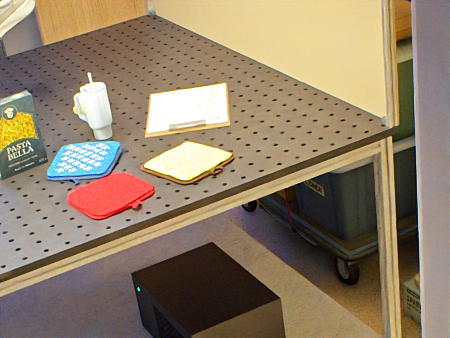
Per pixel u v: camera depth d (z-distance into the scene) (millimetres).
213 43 3112
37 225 2202
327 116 2463
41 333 3013
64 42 3389
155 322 2809
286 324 2839
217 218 3472
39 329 3034
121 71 3024
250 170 2267
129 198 2216
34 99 2933
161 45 3182
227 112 2586
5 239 2168
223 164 2304
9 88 3060
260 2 2751
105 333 2954
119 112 2725
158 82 2883
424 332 926
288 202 3554
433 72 758
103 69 3075
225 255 2857
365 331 2747
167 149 2449
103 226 2145
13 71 3202
